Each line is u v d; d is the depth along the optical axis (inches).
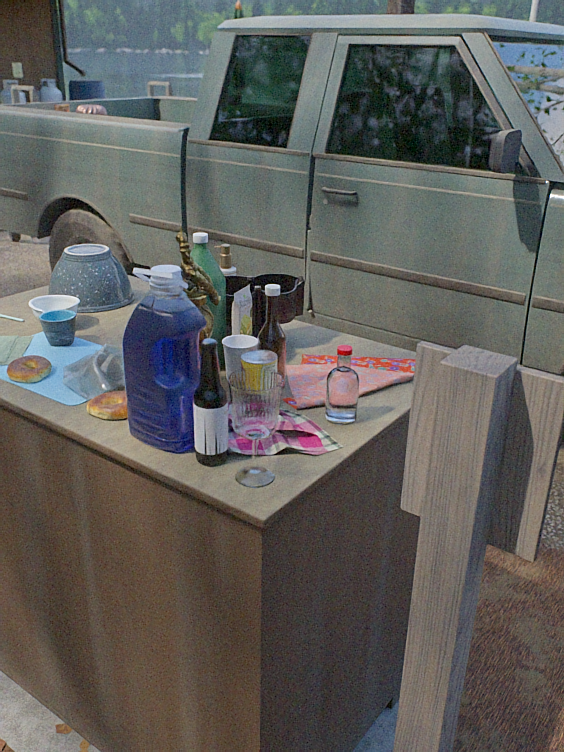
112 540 57.81
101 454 54.78
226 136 157.16
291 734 58.92
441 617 48.52
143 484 52.74
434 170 119.69
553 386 42.35
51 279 80.42
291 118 174.07
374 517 61.28
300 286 69.74
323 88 131.79
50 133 174.89
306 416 57.66
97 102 224.83
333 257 136.31
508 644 90.36
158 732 63.48
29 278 228.08
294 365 66.81
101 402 57.41
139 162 159.55
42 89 443.01
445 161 179.75
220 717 56.61
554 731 78.85
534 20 444.42
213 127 147.22
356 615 63.79
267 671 52.38
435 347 46.42
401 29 123.05
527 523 46.32
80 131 168.53
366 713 73.03
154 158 156.57
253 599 49.29
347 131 144.82
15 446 62.42
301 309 70.84
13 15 427.69
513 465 45.59
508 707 81.64
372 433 55.30
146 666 61.02
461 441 43.18
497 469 45.73
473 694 83.20
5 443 63.32
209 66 146.80
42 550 65.61
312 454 51.90
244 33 141.92
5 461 64.39
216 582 51.21
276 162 138.06
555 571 103.33
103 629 63.48
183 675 57.91
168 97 241.14
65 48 457.20
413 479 50.66
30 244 266.96
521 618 94.57
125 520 55.72
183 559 52.74
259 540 46.92
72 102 217.57
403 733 54.43
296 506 49.43
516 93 112.71
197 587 52.82
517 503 46.29
